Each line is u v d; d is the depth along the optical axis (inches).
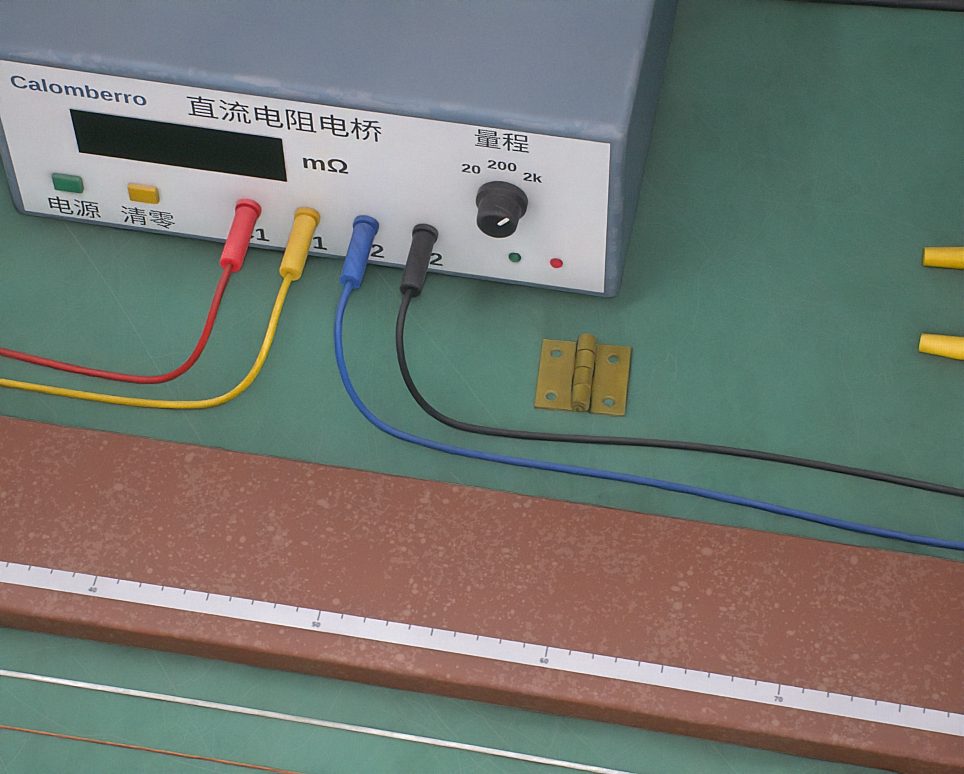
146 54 43.55
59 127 45.07
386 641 41.48
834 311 46.43
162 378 45.24
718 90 49.80
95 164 45.73
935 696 40.77
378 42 43.66
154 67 43.40
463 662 41.24
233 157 44.77
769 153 48.79
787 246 47.38
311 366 45.83
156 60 43.46
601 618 41.71
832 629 41.53
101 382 45.67
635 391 45.39
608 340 46.10
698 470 44.33
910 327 46.18
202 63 43.41
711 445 44.48
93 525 42.96
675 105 49.58
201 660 42.15
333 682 41.86
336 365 45.83
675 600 41.90
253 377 44.60
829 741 40.34
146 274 47.18
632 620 41.68
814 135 49.05
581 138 42.60
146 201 46.15
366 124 43.36
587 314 46.47
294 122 43.69
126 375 45.51
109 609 41.95
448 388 45.48
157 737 41.30
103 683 41.92
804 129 49.15
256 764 40.97
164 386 45.60
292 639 41.55
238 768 40.93
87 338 46.28
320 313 46.56
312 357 45.95
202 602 41.99
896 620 41.62
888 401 45.18
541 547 42.56
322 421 45.08
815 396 45.27
